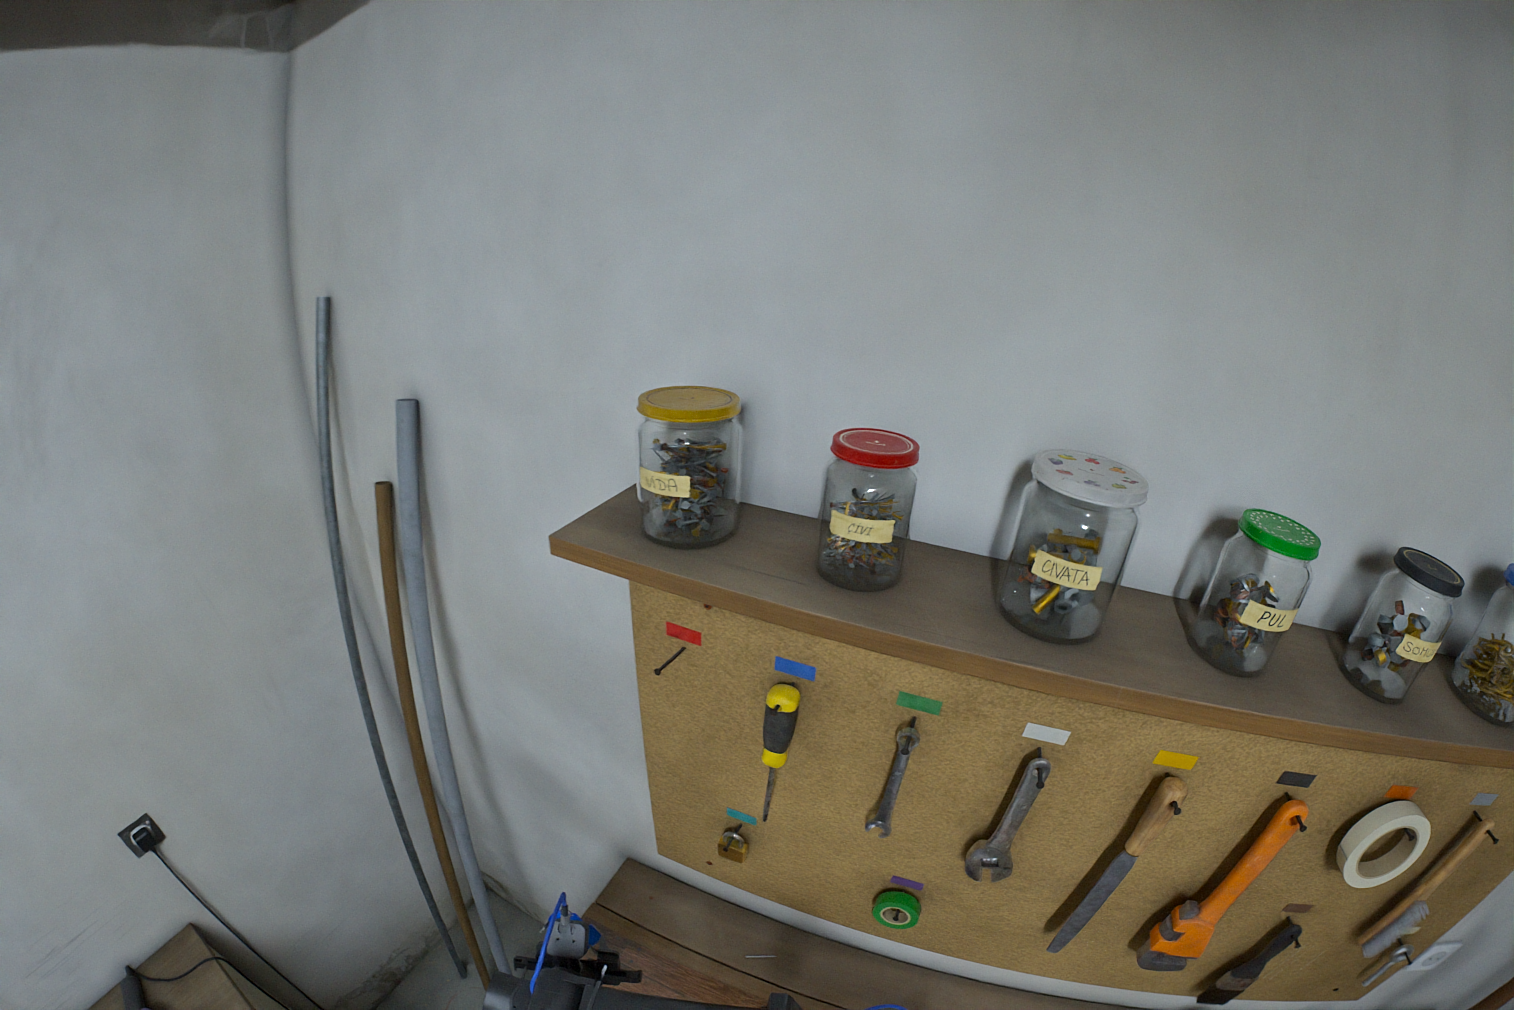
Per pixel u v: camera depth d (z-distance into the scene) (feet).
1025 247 1.273
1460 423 0.872
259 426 2.585
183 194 1.795
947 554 1.603
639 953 2.585
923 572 1.506
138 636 1.979
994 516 1.561
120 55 1.172
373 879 3.645
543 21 1.486
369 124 1.934
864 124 1.303
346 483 2.949
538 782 3.280
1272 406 1.136
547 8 1.462
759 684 1.982
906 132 1.273
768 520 1.749
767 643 1.896
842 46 1.235
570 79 1.541
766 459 1.783
